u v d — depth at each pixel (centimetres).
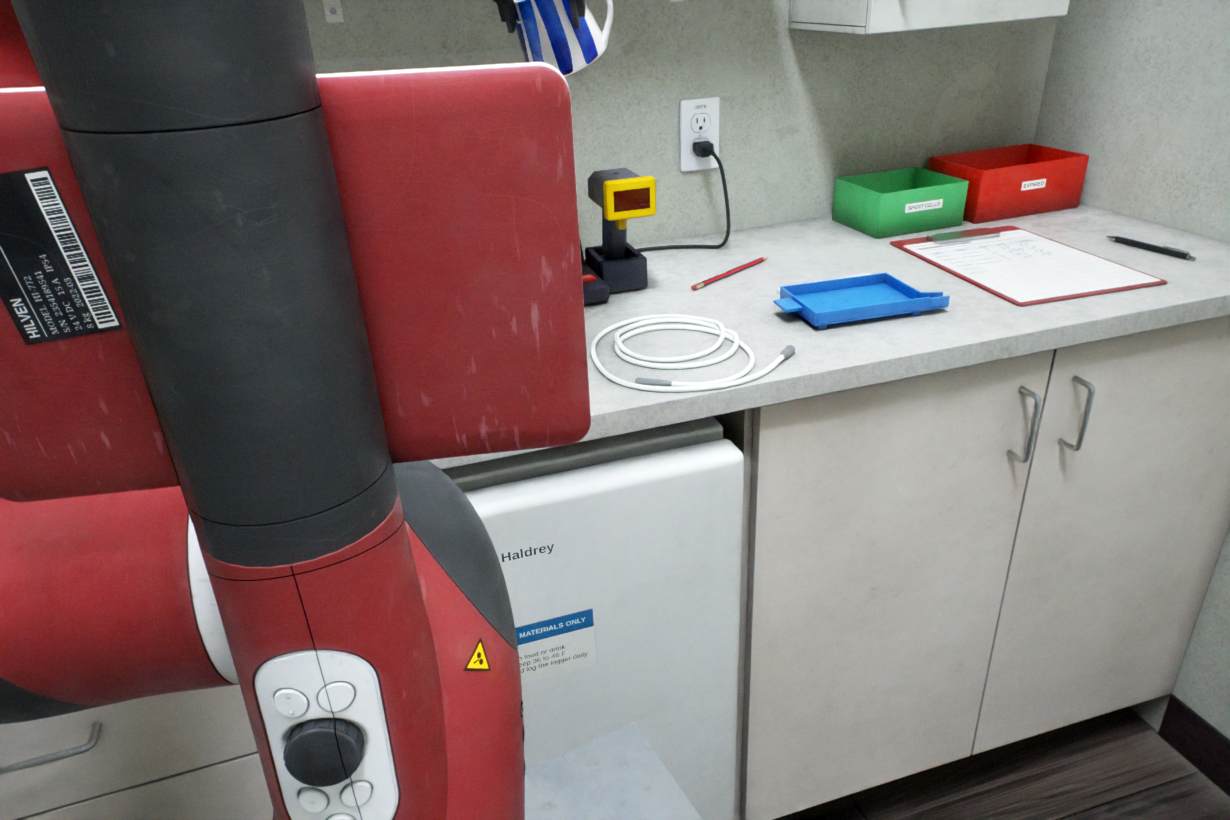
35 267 31.8
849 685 128.2
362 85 30.7
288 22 26.8
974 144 159.8
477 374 36.0
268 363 29.2
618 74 134.4
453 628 42.1
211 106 25.5
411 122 31.3
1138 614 142.8
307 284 29.2
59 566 39.2
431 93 31.0
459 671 41.9
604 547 98.4
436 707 39.9
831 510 111.6
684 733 116.4
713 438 104.5
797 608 117.7
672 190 145.4
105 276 32.3
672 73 136.9
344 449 32.3
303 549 32.6
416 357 35.3
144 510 40.1
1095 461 123.2
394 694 37.0
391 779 38.0
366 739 36.9
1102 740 160.2
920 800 150.3
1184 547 138.5
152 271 27.4
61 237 31.4
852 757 136.1
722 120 142.8
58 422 34.7
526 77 31.3
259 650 34.5
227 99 25.7
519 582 96.9
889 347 103.2
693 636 109.1
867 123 151.3
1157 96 138.4
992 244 135.5
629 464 97.9
